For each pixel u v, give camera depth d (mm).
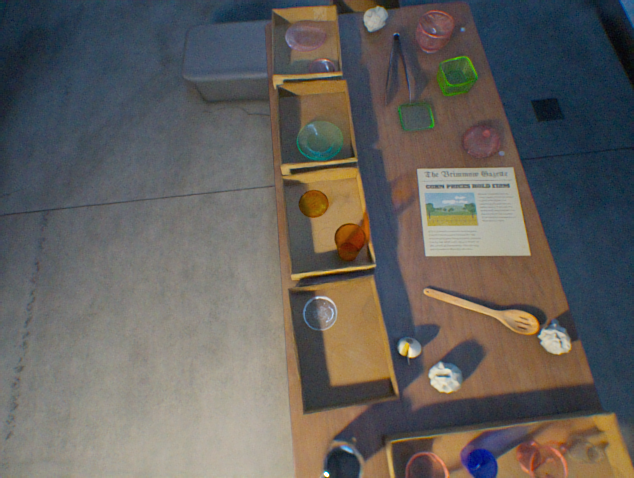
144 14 2392
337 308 962
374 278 989
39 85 2222
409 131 1142
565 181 1871
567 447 835
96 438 1553
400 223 1040
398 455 843
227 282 1761
